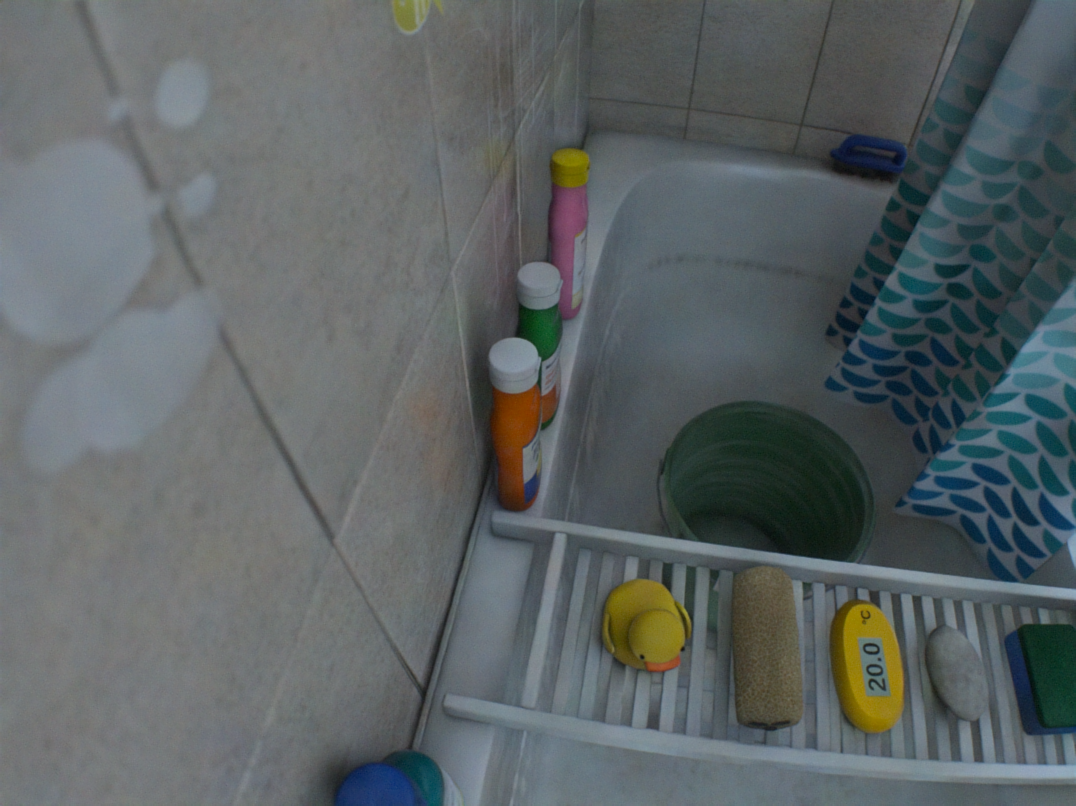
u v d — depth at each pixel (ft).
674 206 3.594
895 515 3.183
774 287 3.868
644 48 3.240
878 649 1.600
